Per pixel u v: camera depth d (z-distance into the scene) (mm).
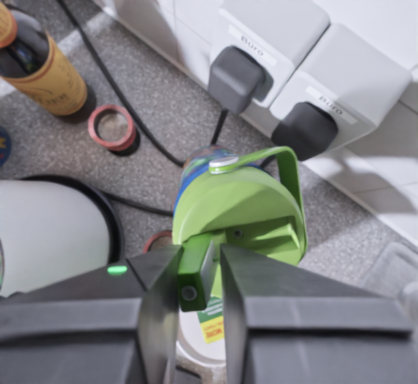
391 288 424
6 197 235
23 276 218
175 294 108
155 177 420
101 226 359
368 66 208
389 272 426
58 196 311
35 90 308
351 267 426
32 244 229
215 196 145
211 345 235
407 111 239
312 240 426
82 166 415
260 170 171
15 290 213
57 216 278
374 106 206
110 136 373
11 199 238
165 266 83
